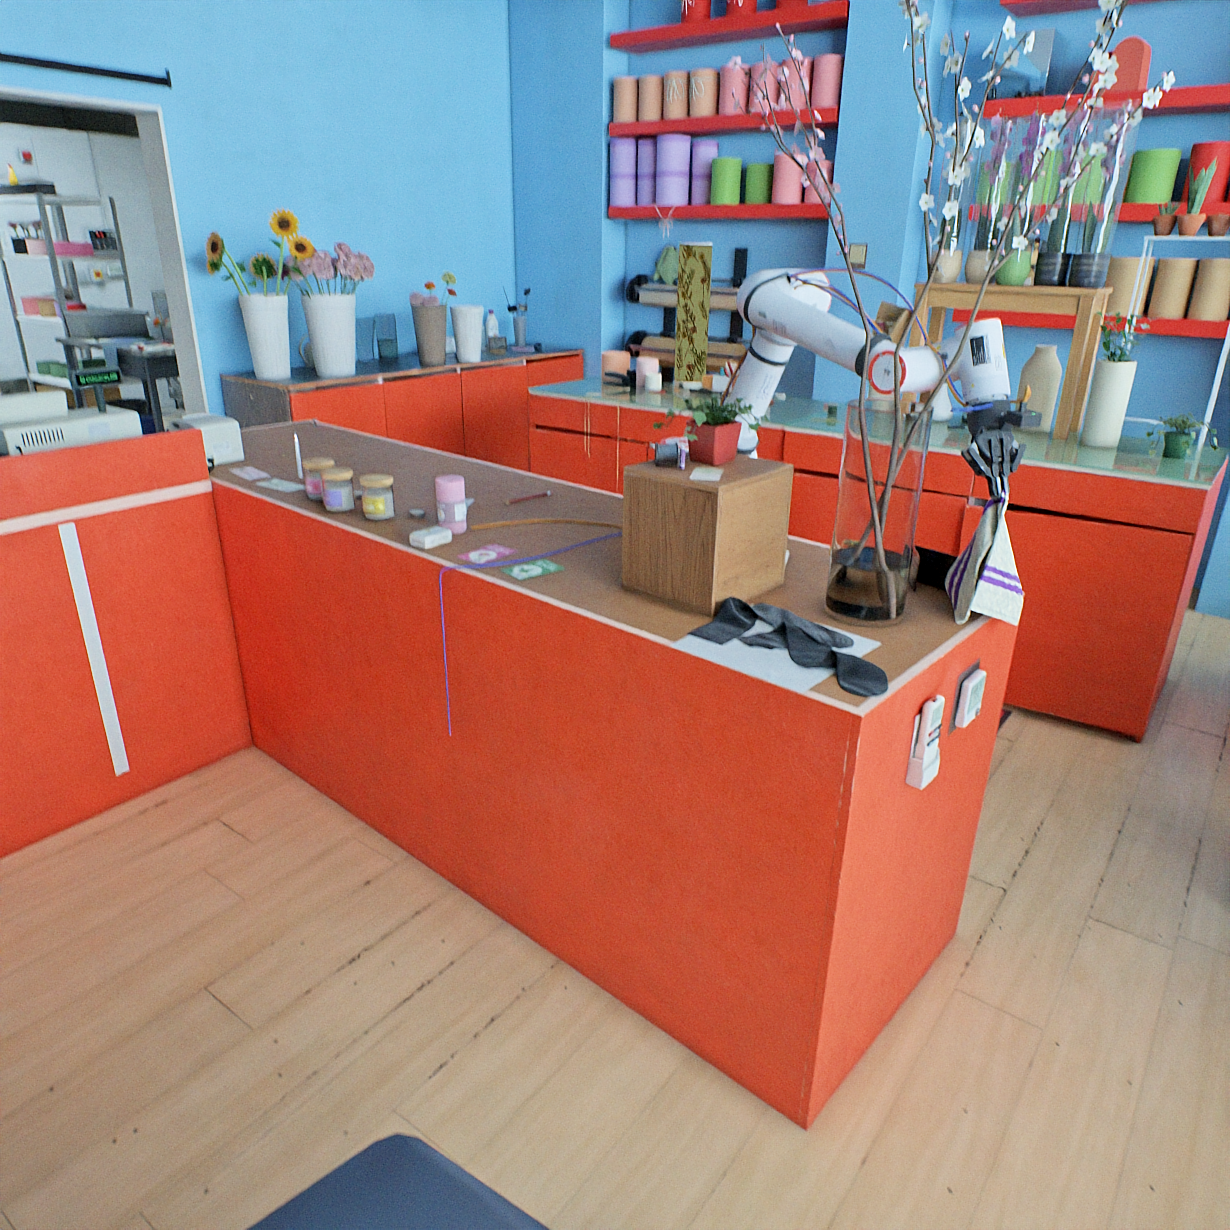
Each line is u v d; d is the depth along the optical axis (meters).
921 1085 1.806
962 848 2.037
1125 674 3.020
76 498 2.352
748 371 2.049
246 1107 1.737
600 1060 1.850
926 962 2.064
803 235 5.183
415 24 5.134
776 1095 1.736
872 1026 1.863
